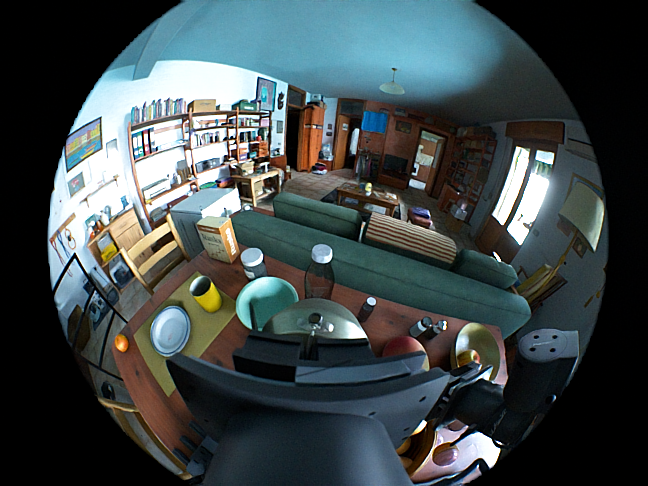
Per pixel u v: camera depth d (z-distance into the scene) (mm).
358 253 610
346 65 1631
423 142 5745
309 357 111
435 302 509
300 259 653
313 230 713
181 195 1714
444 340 358
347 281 618
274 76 2097
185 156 1497
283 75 2099
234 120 1928
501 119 1148
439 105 2261
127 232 775
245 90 1837
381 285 565
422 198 4233
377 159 4644
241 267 544
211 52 649
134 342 167
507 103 636
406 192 4435
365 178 4924
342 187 2455
